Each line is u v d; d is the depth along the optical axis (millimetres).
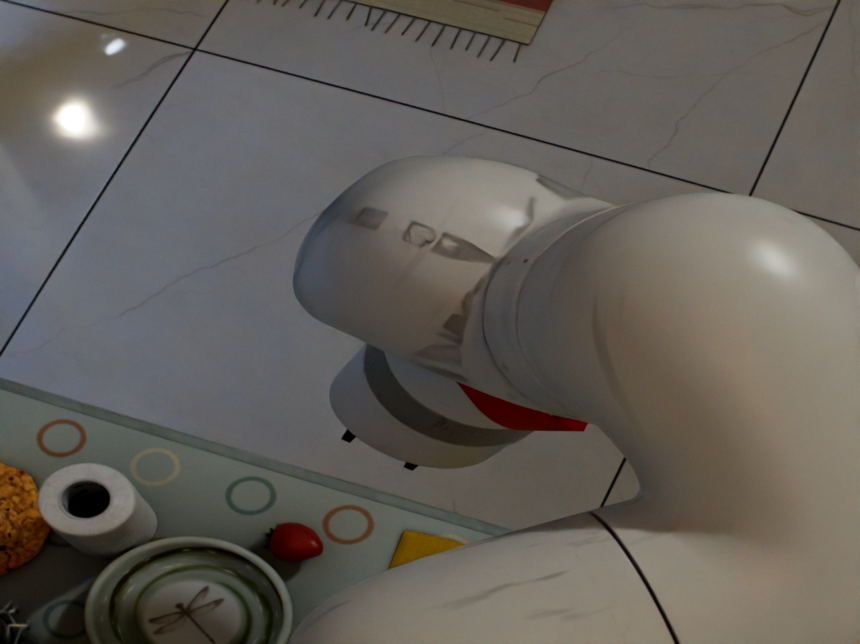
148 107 1974
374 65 1997
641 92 1989
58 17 2018
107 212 1924
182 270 1899
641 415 434
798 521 422
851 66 2006
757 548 424
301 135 1962
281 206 1929
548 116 1975
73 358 1859
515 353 498
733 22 2026
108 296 1886
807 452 422
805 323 426
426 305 546
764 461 422
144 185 1937
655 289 429
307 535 900
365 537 923
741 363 422
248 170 1945
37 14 2020
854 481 424
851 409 425
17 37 2008
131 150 1953
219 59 1998
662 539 433
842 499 423
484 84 1990
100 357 1860
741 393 422
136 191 1934
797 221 443
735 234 433
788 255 432
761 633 420
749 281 426
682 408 427
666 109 1981
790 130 1973
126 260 1902
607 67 2000
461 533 925
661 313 427
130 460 937
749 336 423
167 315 1879
